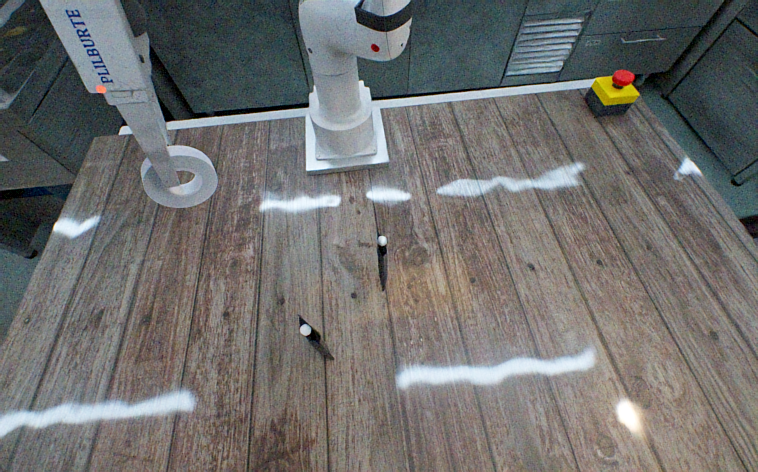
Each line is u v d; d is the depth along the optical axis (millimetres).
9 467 432
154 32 1478
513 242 586
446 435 441
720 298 528
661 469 418
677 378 470
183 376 484
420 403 461
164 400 469
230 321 524
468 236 594
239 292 549
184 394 472
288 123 752
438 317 521
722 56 1689
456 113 758
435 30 1606
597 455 427
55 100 1037
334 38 471
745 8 1570
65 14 203
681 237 585
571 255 571
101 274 570
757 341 494
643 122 732
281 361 492
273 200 643
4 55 1036
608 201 627
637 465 421
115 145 727
